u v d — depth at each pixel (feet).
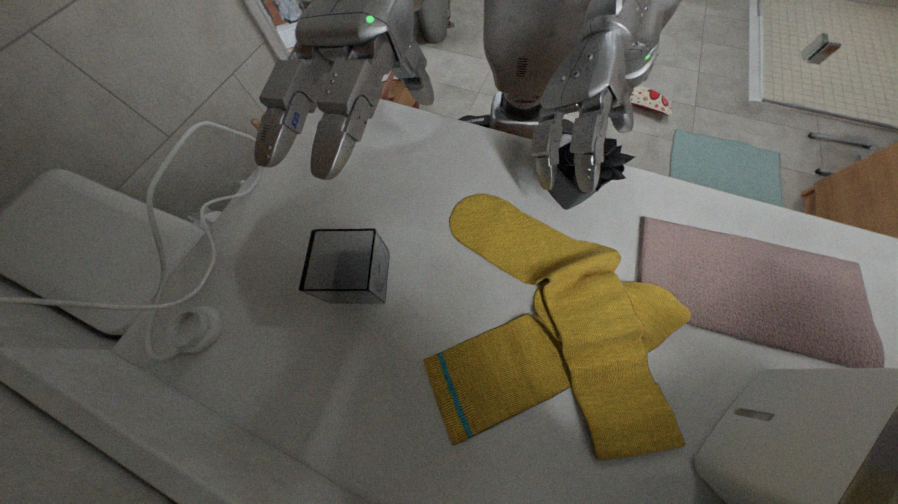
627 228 1.328
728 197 1.367
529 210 1.391
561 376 1.081
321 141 0.589
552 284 1.170
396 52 0.649
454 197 1.441
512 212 1.370
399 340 1.178
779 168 4.613
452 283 1.264
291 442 1.053
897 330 1.105
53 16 1.975
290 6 5.160
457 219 1.375
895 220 3.196
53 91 2.079
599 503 0.943
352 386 1.118
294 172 1.552
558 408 1.055
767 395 0.955
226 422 1.064
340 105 0.569
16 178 2.057
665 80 5.552
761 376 1.046
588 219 1.356
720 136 4.956
